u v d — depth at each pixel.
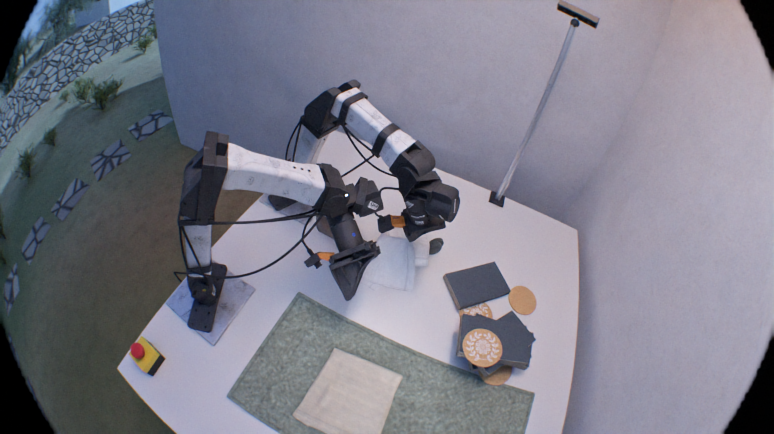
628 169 0.838
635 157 0.803
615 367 0.550
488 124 1.214
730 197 0.316
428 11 0.984
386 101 1.321
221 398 0.505
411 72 1.186
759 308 0.141
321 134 0.684
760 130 0.196
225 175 0.403
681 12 0.472
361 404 0.557
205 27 1.330
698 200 0.439
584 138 1.065
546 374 0.649
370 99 1.342
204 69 1.552
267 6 1.157
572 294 0.844
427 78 1.179
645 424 0.325
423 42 1.079
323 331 0.676
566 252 0.970
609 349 0.616
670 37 0.577
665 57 0.626
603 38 0.776
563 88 0.977
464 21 0.963
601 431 0.450
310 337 0.659
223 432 0.449
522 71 1.007
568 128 1.071
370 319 0.722
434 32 1.035
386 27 1.084
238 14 1.224
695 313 0.348
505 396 0.602
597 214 0.999
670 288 0.468
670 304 0.447
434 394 0.599
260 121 1.683
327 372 0.595
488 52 1.012
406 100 1.283
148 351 0.481
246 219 0.872
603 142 1.033
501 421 0.554
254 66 1.424
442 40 1.046
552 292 0.843
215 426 0.453
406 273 0.812
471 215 1.028
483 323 0.666
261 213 0.898
